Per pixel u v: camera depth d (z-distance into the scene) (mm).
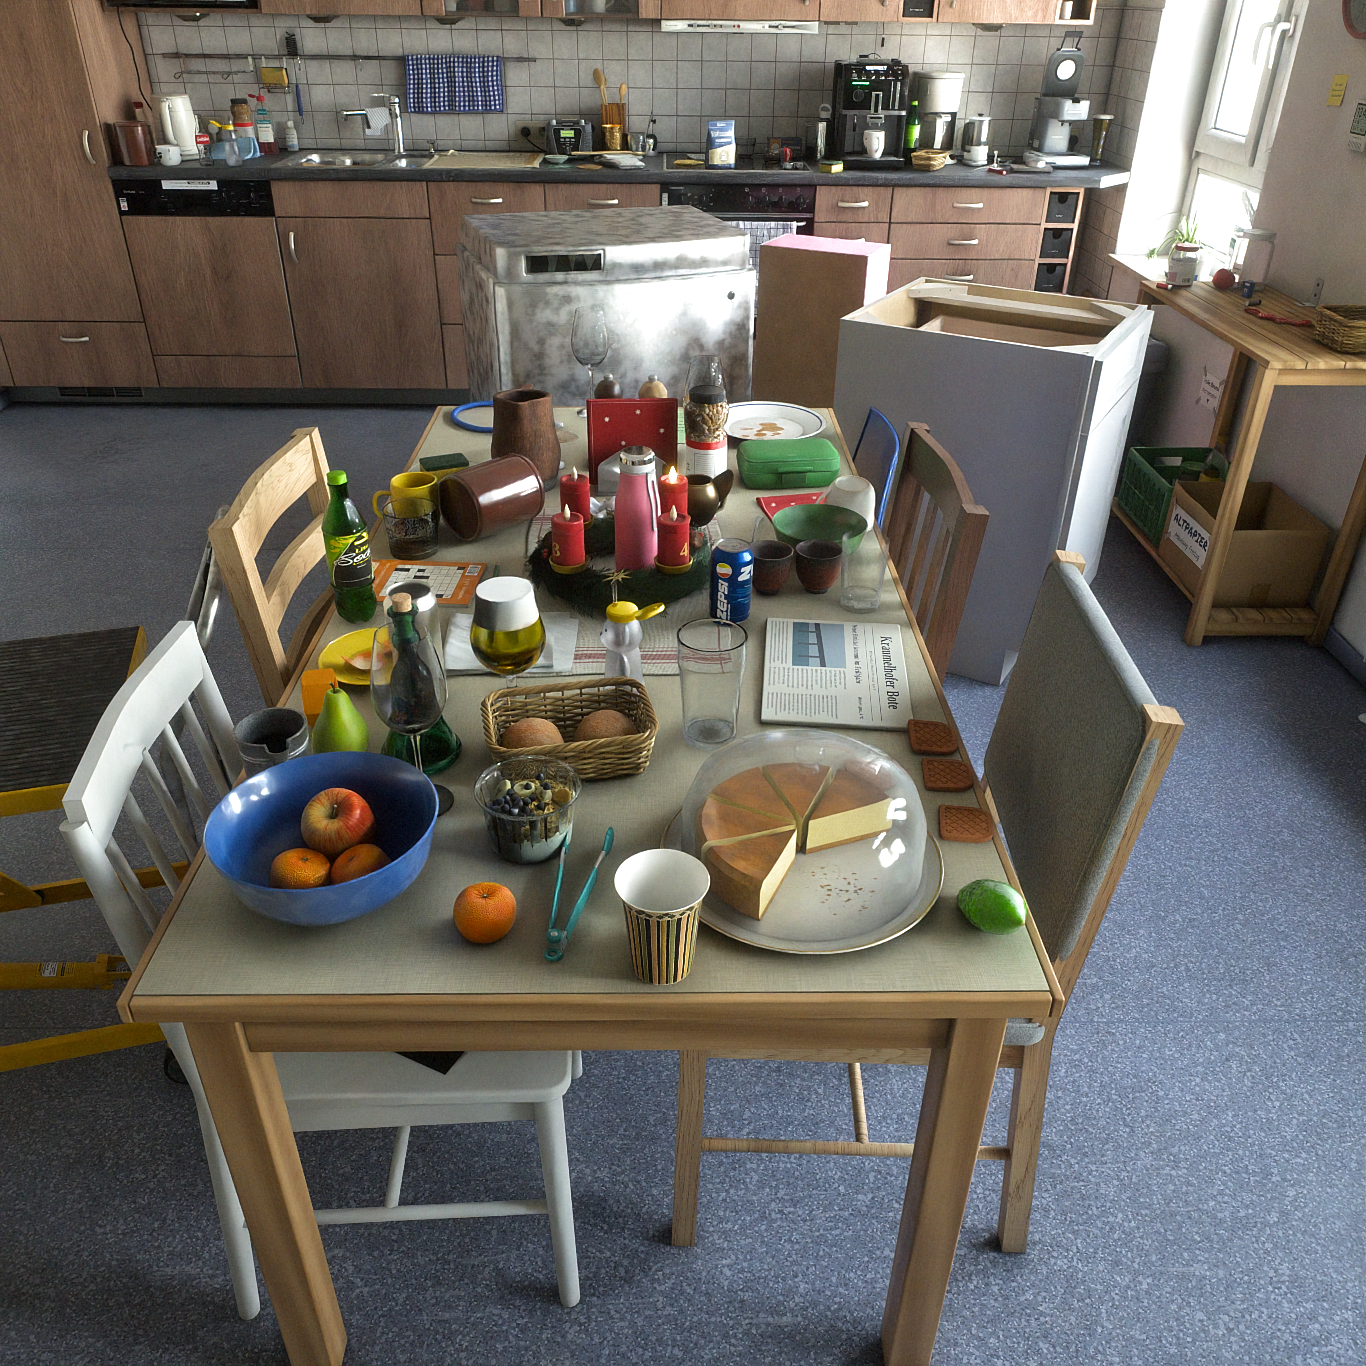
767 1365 1521
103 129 4308
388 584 1811
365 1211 1476
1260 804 2585
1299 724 2870
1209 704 2946
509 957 1130
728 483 1993
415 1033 1163
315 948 1138
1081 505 2818
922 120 4725
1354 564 3089
